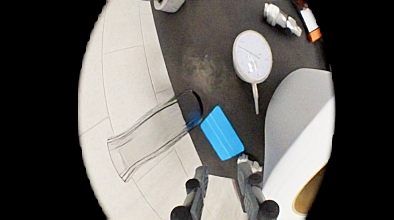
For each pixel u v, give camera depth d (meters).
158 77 0.339
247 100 0.144
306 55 0.060
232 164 0.208
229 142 0.187
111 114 0.171
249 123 0.153
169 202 0.259
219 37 0.140
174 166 0.323
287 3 0.052
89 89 0.103
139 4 0.259
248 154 0.171
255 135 0.151
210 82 0.180
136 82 0.259
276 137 0.060
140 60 0.277
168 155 0.314
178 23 0.182
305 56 0.062
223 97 0.172
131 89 0.241
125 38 0.218
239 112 0.160
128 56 0.234
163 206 0.236
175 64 0.230
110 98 0.173
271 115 0.093
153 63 0.326
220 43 0.143
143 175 0.220
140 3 0.263
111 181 0.125
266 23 0.087
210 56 0.163
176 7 0.156
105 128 0.148
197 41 0.169
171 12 0.183
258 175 0.053
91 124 0.105
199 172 0.073
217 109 0.183
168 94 0.367
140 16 0.271
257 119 0.141
